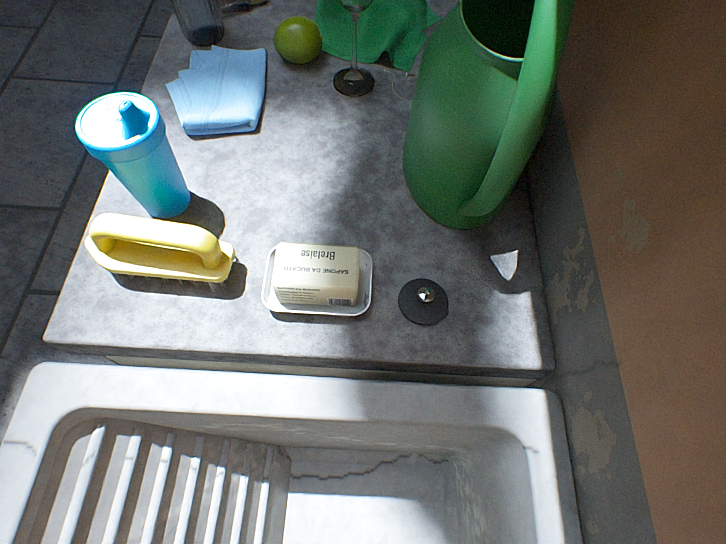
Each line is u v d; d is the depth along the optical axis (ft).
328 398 1.405
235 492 1.882
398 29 2.138
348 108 1.991
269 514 2.015
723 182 0.855
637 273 1.102
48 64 5.738
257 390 1.406
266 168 1.813
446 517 2.111
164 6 6.391
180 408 1.372
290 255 1.440
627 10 1.214
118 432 1.524
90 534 1.388
